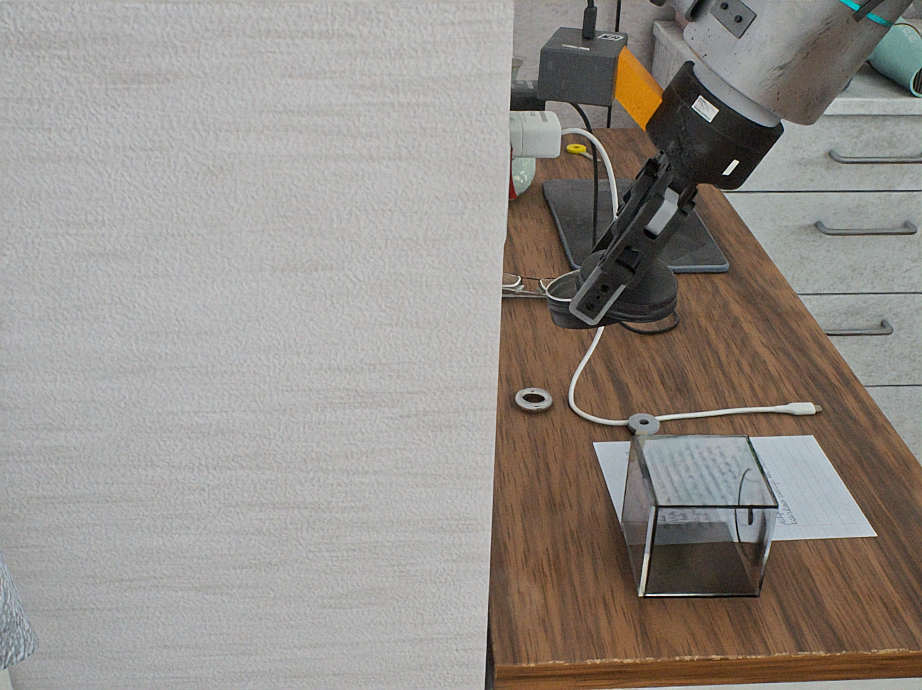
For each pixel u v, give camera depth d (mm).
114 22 395
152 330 456
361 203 435
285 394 475
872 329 1813
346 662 554
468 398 482
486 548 524
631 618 709
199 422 479
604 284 719
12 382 463
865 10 610
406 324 462
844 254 1778
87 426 476
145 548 510
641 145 1495
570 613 712
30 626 411
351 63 408
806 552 769
